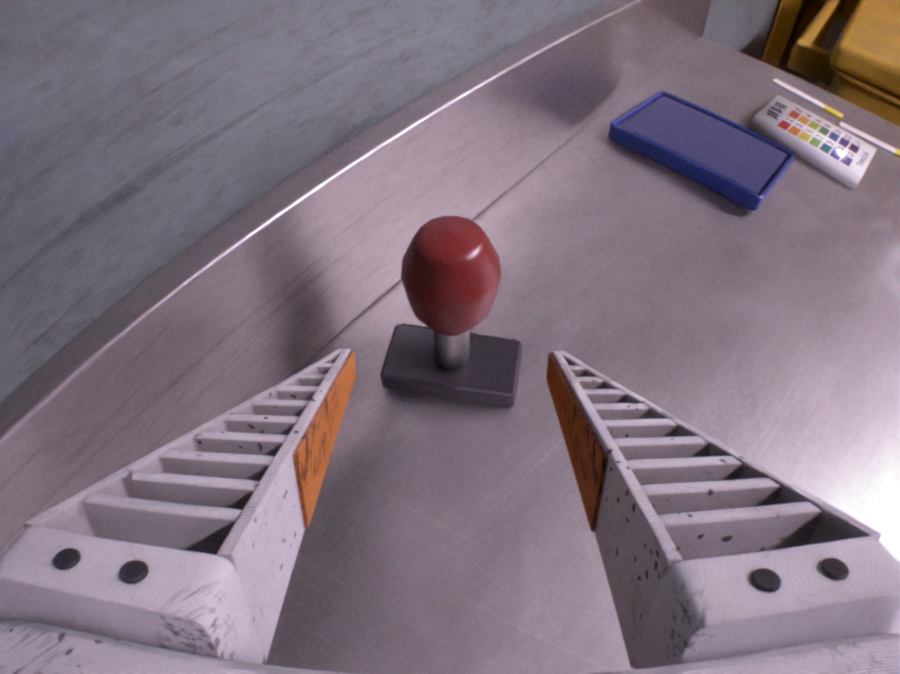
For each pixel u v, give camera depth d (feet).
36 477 0.459
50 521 0.239
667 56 1.312
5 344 0.421
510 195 0.983
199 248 0.544
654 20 1.108
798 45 1.583
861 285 0.845
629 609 0.269
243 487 0.287
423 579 0.587
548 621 0.555
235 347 0.628
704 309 0.814
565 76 0.922
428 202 0.799
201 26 0.424
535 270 0.868
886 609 0.193
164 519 0.259
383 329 0.802
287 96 0.554
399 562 0.599
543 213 0.951
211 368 0.611
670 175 1.022
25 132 0.347
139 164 0.455
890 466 0.636
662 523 0.257
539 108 0.912
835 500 0.615
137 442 0.566
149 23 0.383
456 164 0.803
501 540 0.613
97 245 0.462
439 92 0.723
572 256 0.886
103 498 0.263
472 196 0.896
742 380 0.734
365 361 0.768
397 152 0.677
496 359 0.711
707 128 1.065
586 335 0.788
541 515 0.630
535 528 0.621
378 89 0.659
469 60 0.770
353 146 0.645
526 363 0.761
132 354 0.502
